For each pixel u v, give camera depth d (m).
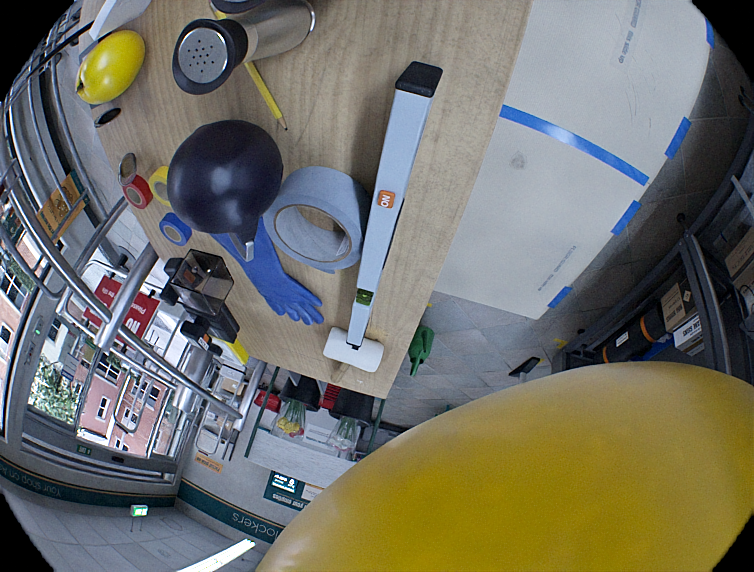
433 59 0.183
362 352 0.570
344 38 0.180
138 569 1.344
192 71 0.120
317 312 0.552
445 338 2.184
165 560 1.954
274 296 0.530
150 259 0.594
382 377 0.781
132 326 1.111
